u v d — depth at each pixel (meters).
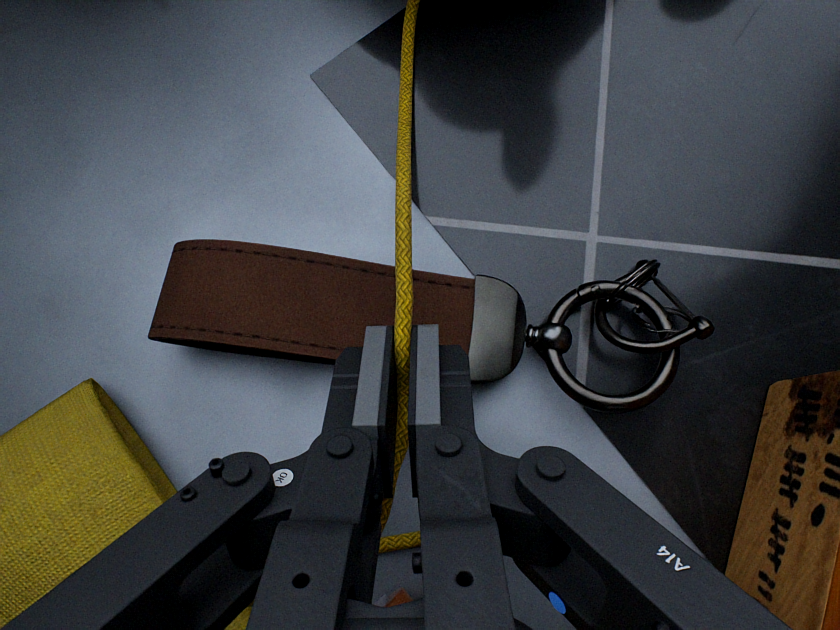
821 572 0.130
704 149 0.196
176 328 0.168
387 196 0.199
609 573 0.097
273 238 0.198
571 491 0.107
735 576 0.164
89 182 0.206
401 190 0.159
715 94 0.200
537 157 0.198
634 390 0.182
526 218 0.194
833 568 0.127
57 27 0.219
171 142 0.207
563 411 0.183
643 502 0.177
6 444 0.173
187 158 0.206
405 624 0.090
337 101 0.206
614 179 0.196
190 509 0.108
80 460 0.169
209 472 0.114
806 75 0.200
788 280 0.186
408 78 0.198
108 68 0.214
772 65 0.201
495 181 0.197
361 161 0.202
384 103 0.205
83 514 0.164
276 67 0.211
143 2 0.219
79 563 0.161
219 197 0.202
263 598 0.088
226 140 0.206
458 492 0.108
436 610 0.086
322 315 0.168
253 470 0.114
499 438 0.182
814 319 0.184
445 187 0.198
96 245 0.201
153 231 0.201
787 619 0.137
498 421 0.183
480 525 0.097
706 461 0.177
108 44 0.216
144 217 0.202
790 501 0.150
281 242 0.198
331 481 0.111
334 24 0.213
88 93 0.213
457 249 0.193
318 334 0.167
